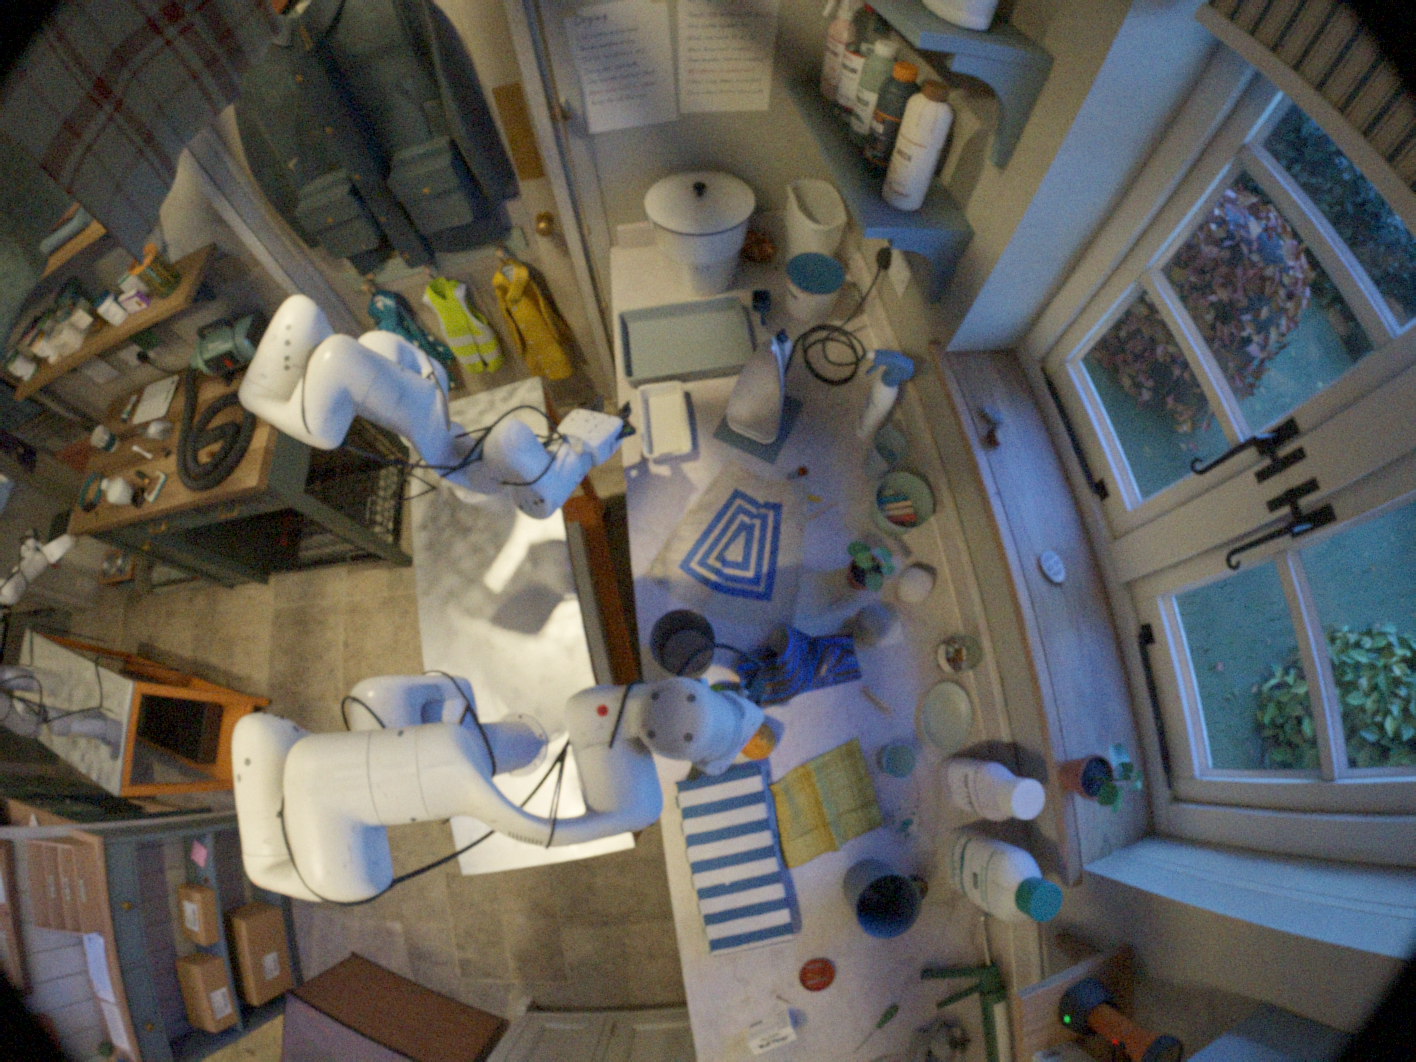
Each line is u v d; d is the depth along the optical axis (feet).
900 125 2.224
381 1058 3.211
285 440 4.141
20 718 2.287
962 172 2.372
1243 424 1.579
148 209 0.712
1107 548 2.454
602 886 5.149
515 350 6.041
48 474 4.913
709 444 3.651
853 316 3.827
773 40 2.736
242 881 4.556
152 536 4.276
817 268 3.733
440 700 2.117
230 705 5.309
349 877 0.987
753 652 3.100
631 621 6.237
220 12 0.687
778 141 3.553
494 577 3.371
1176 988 1.198
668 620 2.749
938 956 2.443
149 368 4.068
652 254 4.343
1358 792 0.938
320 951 4.629
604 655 5.072
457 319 4.976
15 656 5.758
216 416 3.992
